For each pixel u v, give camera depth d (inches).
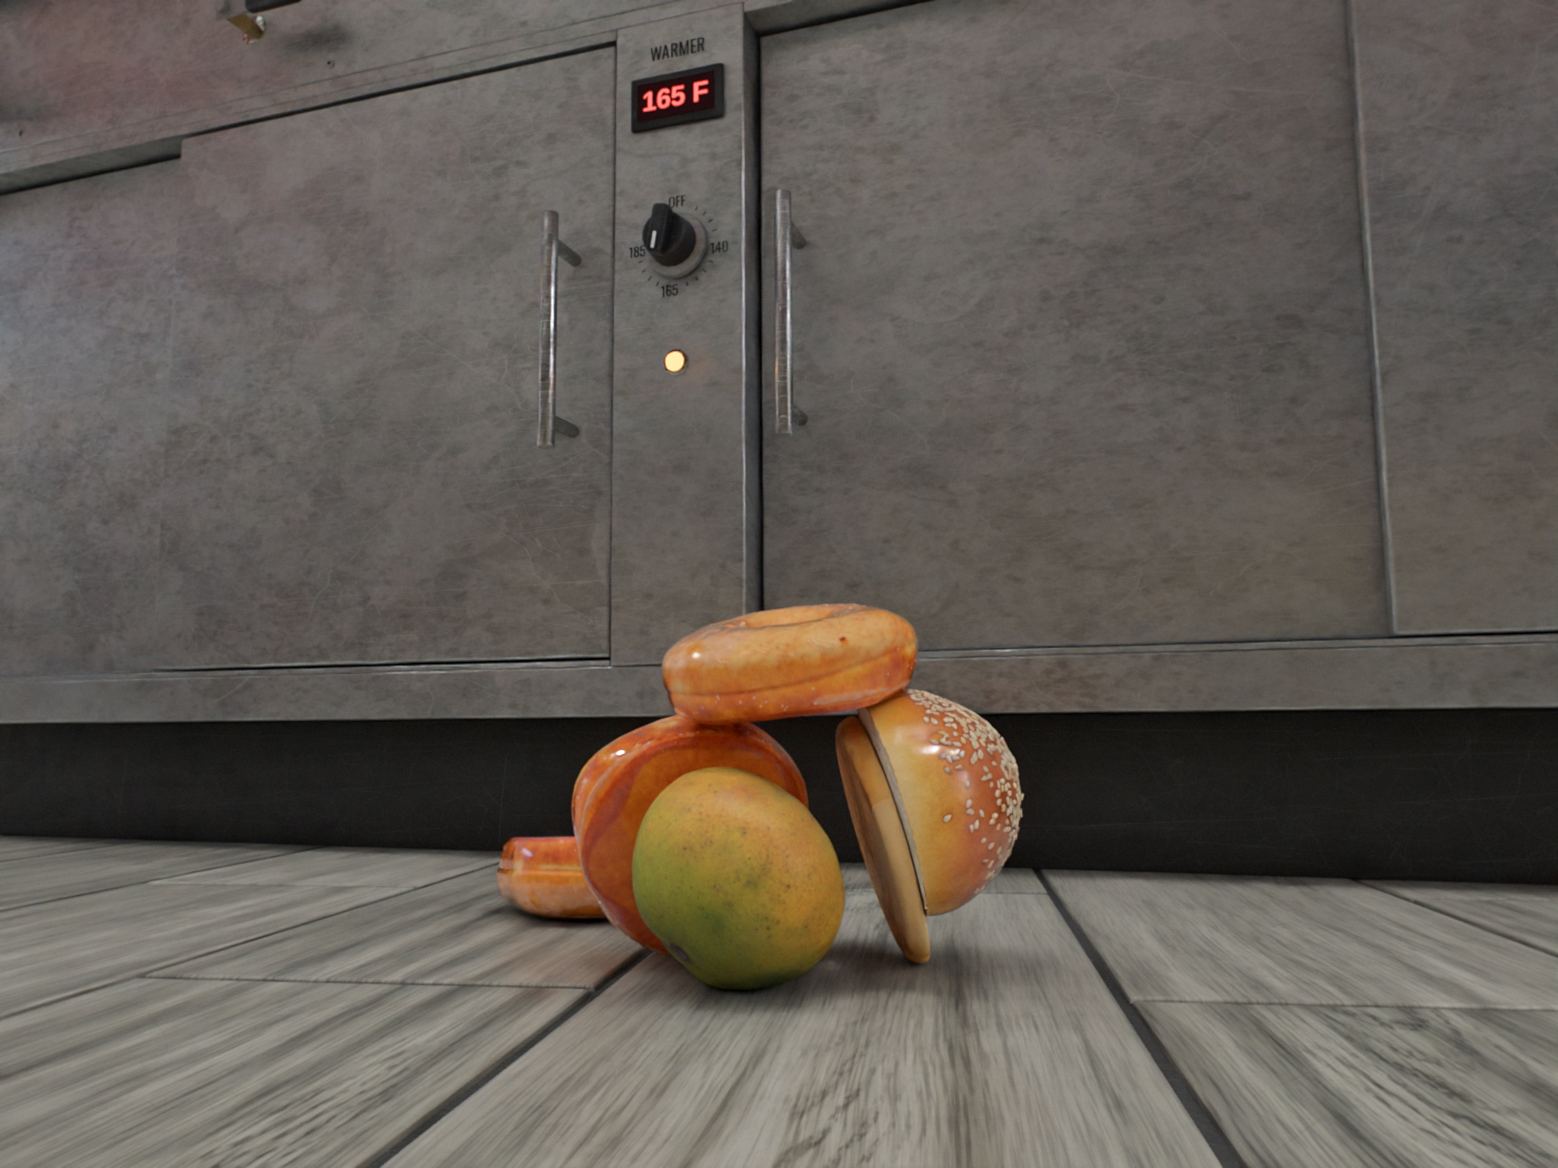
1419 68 26.56
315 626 34.86
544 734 34.48
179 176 40.03
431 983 16.82
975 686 28.21
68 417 40.47
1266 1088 11.63
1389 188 26.49
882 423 30.82
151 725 39.37
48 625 39.70
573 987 16.53
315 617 34.90
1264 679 26.13
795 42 32.91
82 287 40.94
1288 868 27.64
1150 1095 11.44
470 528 33.47
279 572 35.52
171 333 38.04
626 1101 11.36
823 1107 11.15
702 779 15.94
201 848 36.06
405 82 35.93
